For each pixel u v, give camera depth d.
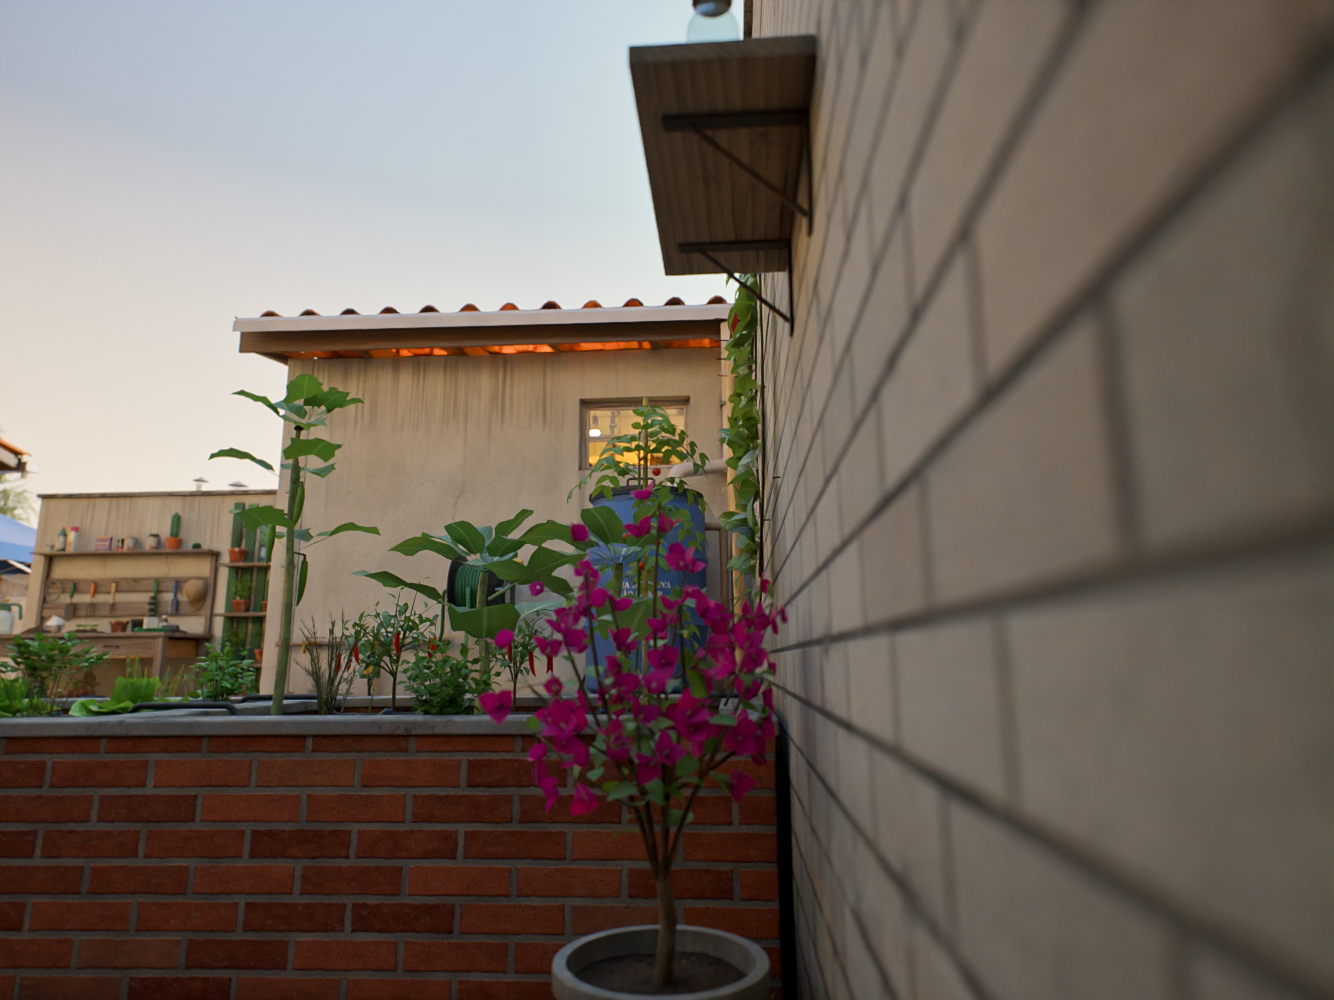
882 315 0.533
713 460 4.274
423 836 1.532
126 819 1.578
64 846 1.578
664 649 1.046
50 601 6.958
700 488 4.370
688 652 1.161
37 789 1.602
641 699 2.470
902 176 0.468
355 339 4.400
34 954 1.546
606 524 1.734
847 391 0.694
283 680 1.804
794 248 1.199
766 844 1.485
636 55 0.889
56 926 1.552
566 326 4.325
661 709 1.148
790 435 1.337
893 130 0.491
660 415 2.376
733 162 0.965
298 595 1.869
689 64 0.889
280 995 1.500
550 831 1.516
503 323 4.233
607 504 3.810
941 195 0.385
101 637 6.320
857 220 0.628
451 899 1.508
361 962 1.500
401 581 2.034
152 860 1.561
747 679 0.994
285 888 1.533
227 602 6.868
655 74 0.904
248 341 4.443
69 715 2.370
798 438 1.186
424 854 1.526
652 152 1.040
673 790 1.086
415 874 1.520
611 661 1.045
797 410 1.194
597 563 3.774
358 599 4.397
